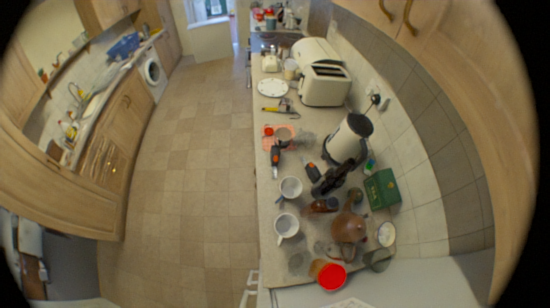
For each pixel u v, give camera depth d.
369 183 0.578
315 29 1.151
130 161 1.478
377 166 0.664
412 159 0.446
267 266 0.480
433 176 0.337
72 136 0.697
